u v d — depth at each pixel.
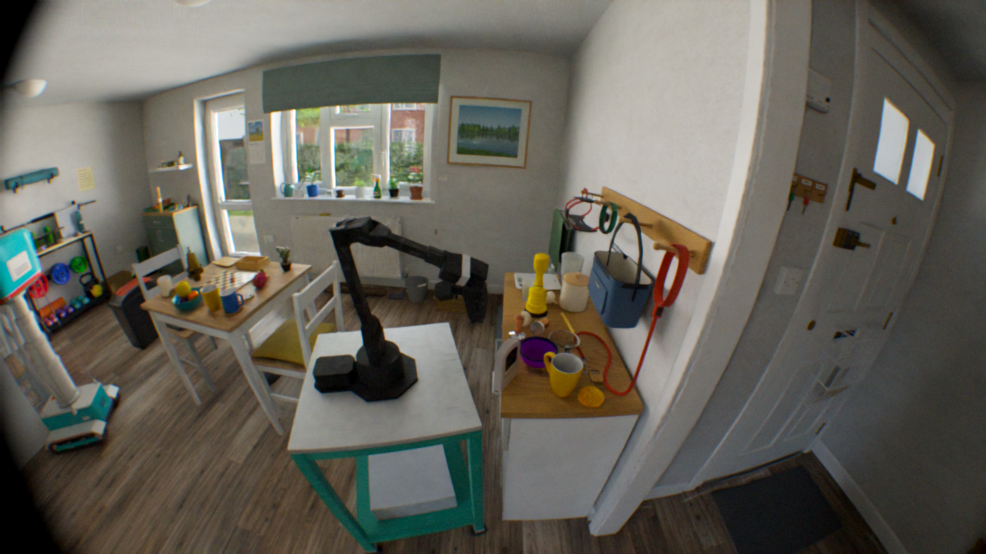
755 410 0.967
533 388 0.832
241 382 1.402
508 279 1.508
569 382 0.768
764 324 0.789
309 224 2.506
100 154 1.370
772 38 0.363
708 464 1.070
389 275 2.752
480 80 2.296
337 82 2.110
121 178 1.733
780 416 1.038
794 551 0.728
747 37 0.424
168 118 1.962
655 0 0.776
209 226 2.542
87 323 1.138
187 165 2.152
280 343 1.203
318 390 0.664
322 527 0.828
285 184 2.499
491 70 2.269
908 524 0.479
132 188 1.924
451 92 2.316
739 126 0.489
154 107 1.862
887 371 0.908
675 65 0.710
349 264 0.627
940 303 0.666
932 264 0.723
